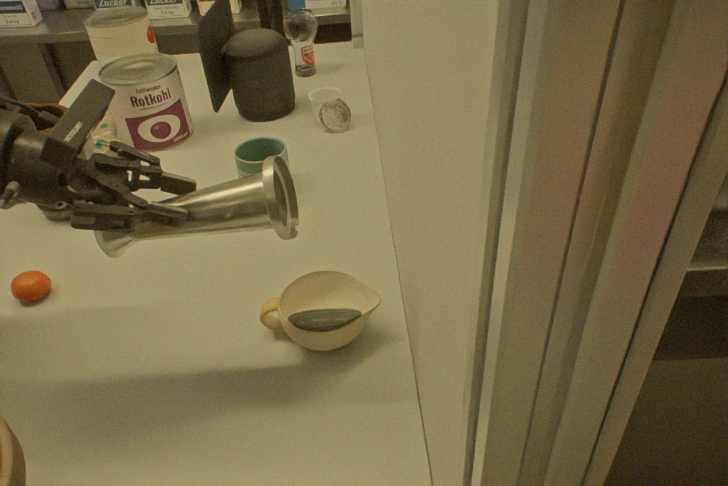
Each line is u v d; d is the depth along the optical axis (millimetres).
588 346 133
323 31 2511
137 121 1189
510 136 119
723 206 624
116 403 737
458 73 311
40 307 884
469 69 283
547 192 106
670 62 92
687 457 1006
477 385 171
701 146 102
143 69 1199
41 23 2306
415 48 484
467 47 284
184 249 970
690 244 115
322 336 730
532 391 143
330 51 1614
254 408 716
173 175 659
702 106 96
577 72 92
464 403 189
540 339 131
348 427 686
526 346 133
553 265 117
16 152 579
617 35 95
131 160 670
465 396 185
